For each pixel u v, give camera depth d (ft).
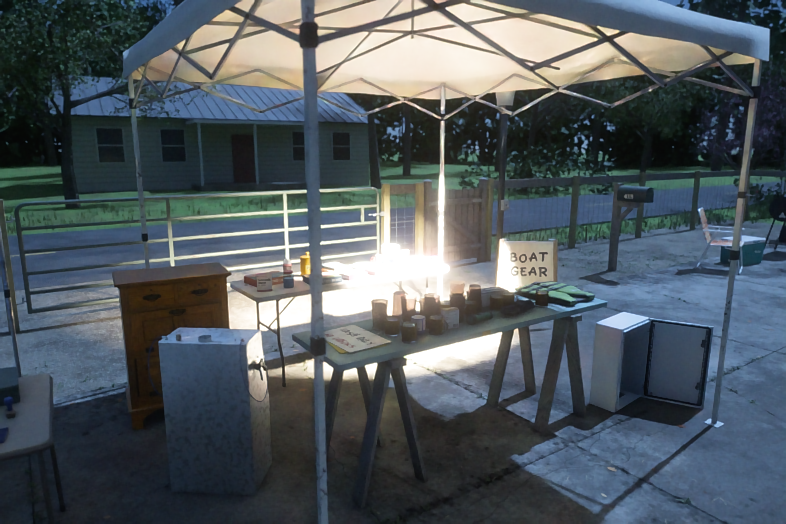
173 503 9.229
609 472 10.110
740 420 12.059
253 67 14.476
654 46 11.978
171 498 9.362
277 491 9.552
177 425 9.273
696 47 11.429
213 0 7.176
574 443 11.148
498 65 15.246
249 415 9.143
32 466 10.317
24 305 21.151
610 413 12.385
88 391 13.543
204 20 7.536
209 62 13.835
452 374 14.558
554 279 18.402
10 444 6.552
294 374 14.566
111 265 19.322
